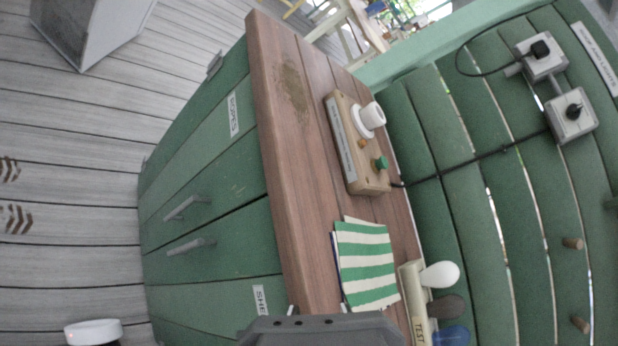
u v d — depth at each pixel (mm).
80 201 703
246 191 362
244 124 380
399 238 498
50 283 527
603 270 279
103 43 789
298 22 2689
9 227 454
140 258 821
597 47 286
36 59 612
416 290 414
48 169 626
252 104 371
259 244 334
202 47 1419
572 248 315
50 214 598
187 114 545
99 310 632
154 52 1133
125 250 786
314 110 414
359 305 299
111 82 910
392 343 147
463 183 525
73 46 711
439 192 561
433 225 564
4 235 431
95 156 792
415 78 615
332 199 358
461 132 534
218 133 433
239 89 401
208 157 450
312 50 494
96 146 803
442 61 567
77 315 563
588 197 327
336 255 318
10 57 499
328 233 325
